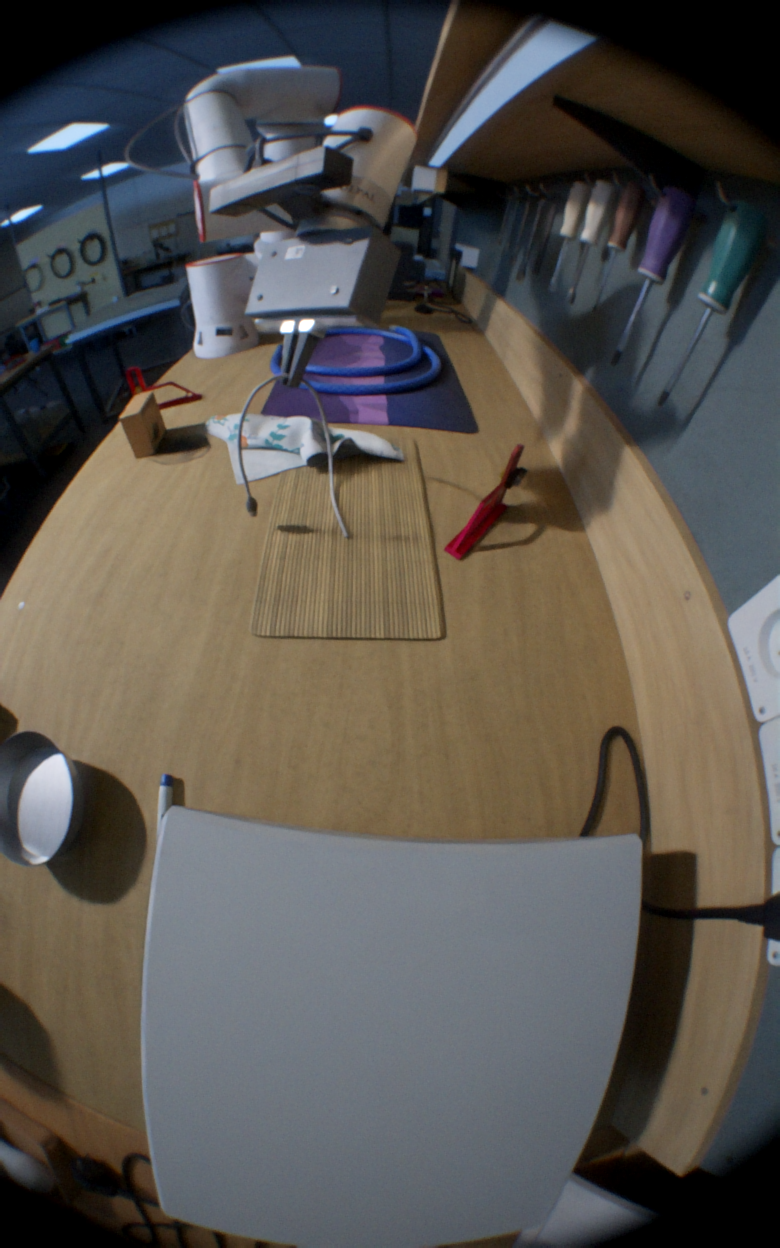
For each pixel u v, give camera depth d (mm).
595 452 364
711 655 206
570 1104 66
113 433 478
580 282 331
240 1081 79
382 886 130
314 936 118
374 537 368
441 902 126
